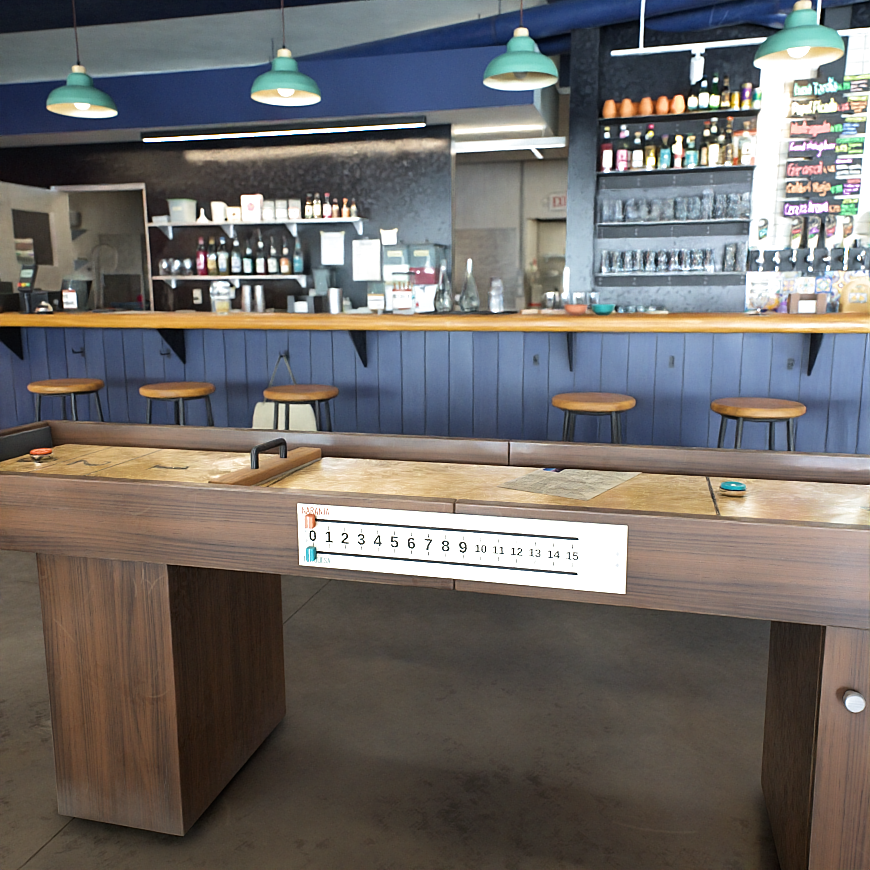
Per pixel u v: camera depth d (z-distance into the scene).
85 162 7.134
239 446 2.178
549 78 3.882
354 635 2.817
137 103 6.404
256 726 2.086
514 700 2.370
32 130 6.684
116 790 1.795
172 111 6.339
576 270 5.753
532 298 14.133
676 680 2.487
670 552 1.340
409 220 6.477
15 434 2.195
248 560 1.551
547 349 3.762
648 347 3.644
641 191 5.805
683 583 1.343
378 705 2.347
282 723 2.256
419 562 1.455
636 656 2.647
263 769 2.044
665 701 2.363
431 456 2.041
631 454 1.911
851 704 1.326
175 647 1.704
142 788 1.775
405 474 1.835
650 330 3.347
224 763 1.931
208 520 1.559
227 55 7.440
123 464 1.961
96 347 4.389
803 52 3.474
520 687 2.447
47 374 4.500
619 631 2.838
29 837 1.808
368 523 1.468
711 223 5.711
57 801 1.931
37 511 1.659
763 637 2.788
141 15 6.366
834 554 1.274
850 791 1.380
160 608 1.683
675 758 2.081
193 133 6.454
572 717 2.277
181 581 1.715
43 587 1.752
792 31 3.365
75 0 6.048
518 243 10.902
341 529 1.484
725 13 5.349
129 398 4.391
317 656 2.660
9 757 2.113
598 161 5.845
